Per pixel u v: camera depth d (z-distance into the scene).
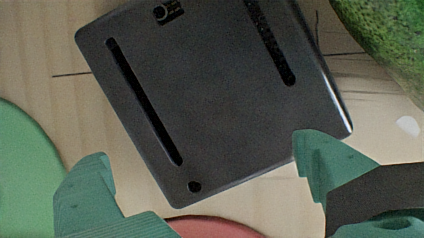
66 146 0.228
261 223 0.229
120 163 0.227
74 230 0.095
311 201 0.223
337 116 0.180
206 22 0.175
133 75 0.210
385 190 0.087
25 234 0.236
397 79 0.164
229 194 0.226
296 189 0.222
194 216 0.230
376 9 0.135
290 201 0.224
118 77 0.185
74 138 0.226
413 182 0.087
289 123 0.183
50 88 0.220
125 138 0.223
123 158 0.226
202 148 0.190
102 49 0.182
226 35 0.176
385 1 0.131
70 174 0.120
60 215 0.102
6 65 0.219
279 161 0.188
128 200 0.233
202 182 0.194
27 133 0.222
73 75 0.217
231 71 0.180
